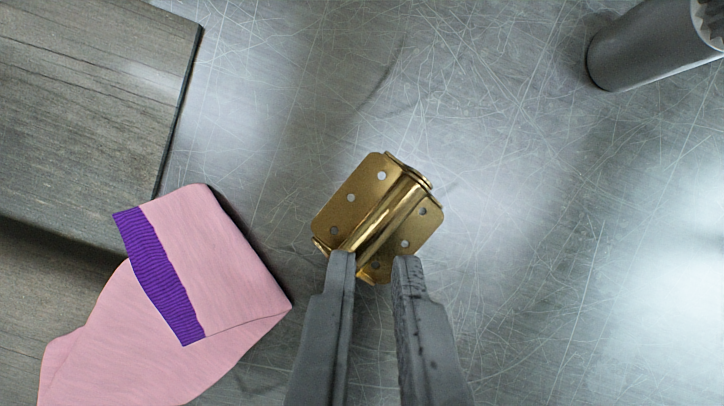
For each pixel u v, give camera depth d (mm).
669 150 156
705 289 169
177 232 150
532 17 145
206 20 141
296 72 146
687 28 103
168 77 142
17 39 137
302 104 148
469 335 169
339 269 96
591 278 166
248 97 147
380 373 171
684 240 164
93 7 136
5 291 154
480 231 160
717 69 151
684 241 164
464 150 154
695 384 177
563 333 170
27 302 156
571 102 151
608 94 151
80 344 145
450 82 148
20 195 148
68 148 145
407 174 136
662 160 157
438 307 85
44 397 147
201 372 164
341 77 147
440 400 61
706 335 173
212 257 151
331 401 59
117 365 154
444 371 67
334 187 154
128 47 139
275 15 142
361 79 147
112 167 147
